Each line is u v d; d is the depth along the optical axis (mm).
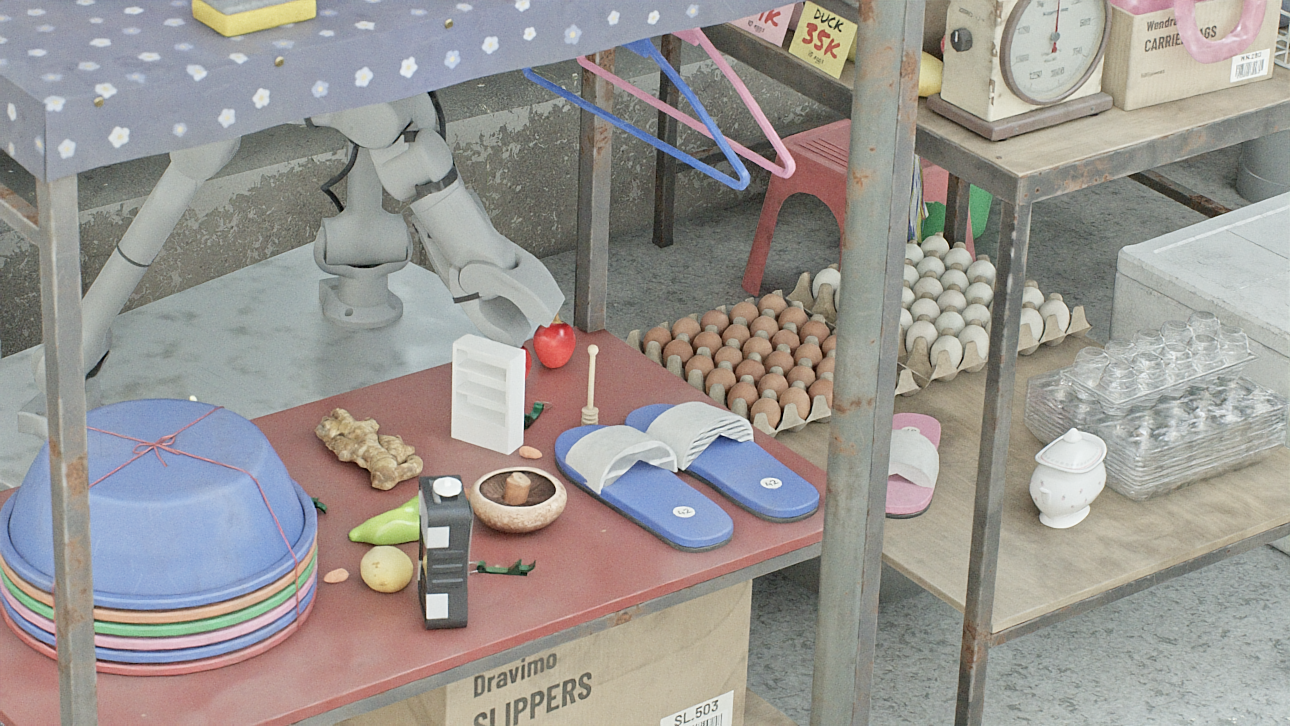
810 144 5597
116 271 4173
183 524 3582
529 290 4038
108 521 3578
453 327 4597
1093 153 3980
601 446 3994
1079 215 6026
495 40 3372
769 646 4709
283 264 4749
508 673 3879
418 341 4556
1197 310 4999
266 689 3598
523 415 4080
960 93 4018
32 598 3626
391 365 4492
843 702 3906
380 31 3285
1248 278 5038
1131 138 4023
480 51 3368
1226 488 4532
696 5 3509
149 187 5264
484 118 5598
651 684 4038
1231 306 4949
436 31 3327
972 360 4761
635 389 4236
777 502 3958
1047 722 4566
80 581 3330
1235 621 4818
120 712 3548
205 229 5344
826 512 3810
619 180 5823
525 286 4037
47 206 3150
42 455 3660
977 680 4223
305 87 3258
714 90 5873
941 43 4150
